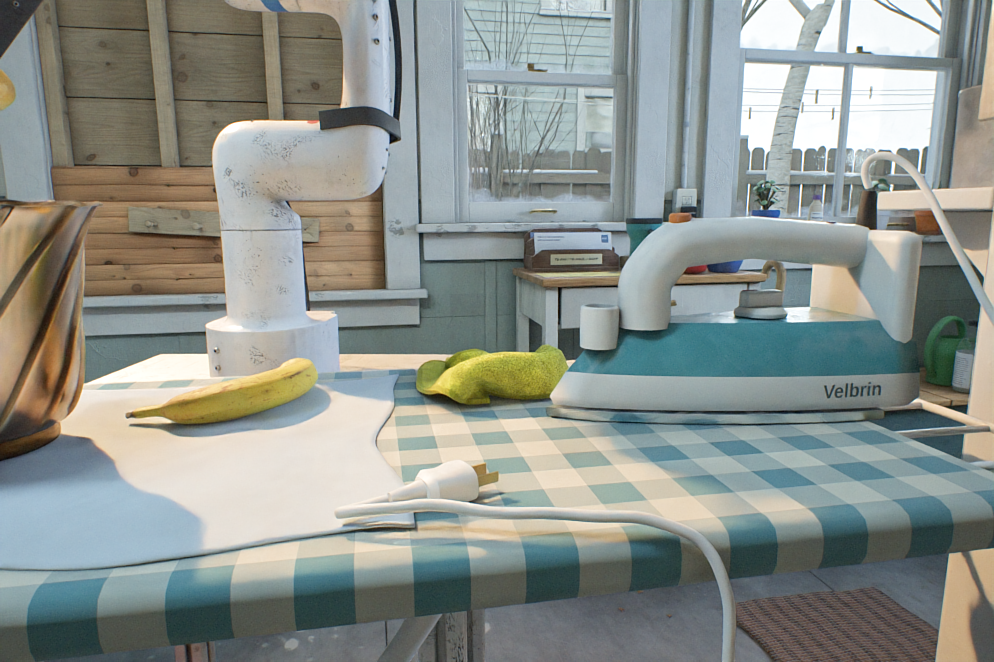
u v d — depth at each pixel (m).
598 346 0.471
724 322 0.478
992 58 0.537
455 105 1.997
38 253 0.375
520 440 0.437
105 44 1.834
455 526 0.317
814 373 0.467
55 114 1.804
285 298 0.679
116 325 1.893
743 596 1.791
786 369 0.466
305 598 0.276
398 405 0.518
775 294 0.499
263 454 0.409
